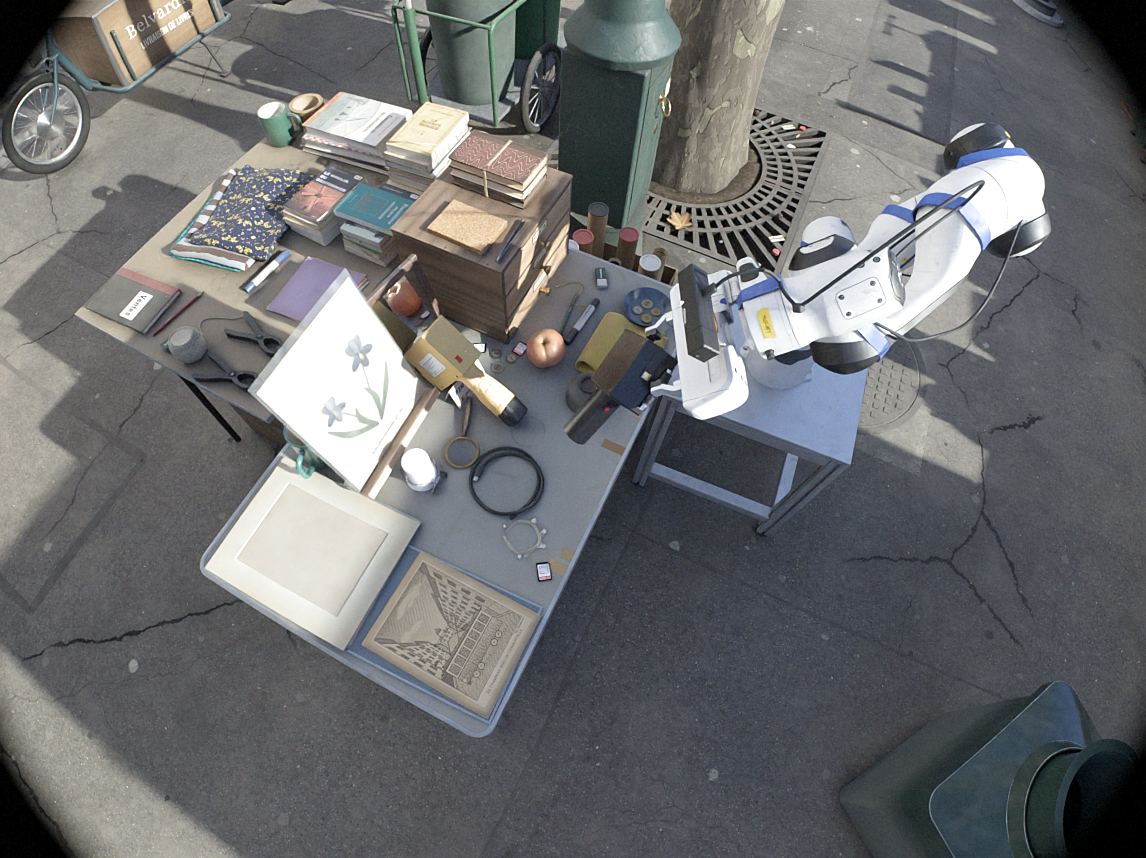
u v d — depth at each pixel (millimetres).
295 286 1253
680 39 1509
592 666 1587
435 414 1122
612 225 1967
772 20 1966
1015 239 780
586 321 1246
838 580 1728
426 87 2497
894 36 3408
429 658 909
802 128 2780
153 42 2398
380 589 950
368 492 976
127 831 1302
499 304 1101
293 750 1444
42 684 1455
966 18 3707
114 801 1334
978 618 1682
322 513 1007
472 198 1101
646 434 1938
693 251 2347
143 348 1167
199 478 1790
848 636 1649
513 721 1511
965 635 1657
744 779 1462
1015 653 1632
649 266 1612
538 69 2596
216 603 1611
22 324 2052
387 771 1436
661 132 2393
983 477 1916
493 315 1142
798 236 2422
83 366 1970
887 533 1806
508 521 1026
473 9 2050
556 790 1436
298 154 1476
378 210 1260
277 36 3072
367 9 3230
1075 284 2412
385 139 1405
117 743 1407
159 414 1891
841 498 1857
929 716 1544
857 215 2512
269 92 2791
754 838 1394
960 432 1998
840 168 2668
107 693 1467
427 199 1096
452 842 1366
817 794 1446
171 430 1865
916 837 1088
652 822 1408
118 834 1294
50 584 1595
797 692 1572
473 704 880
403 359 1018
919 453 1950
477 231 1043
